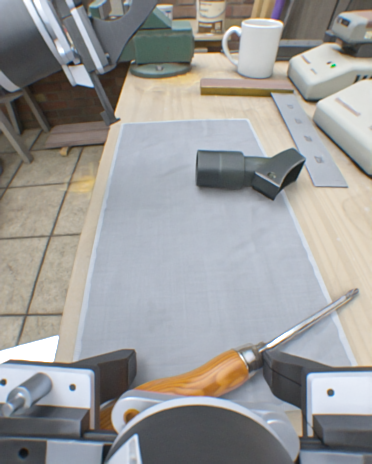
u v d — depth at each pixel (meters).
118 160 0.323
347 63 0.400
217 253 0.230
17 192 1.639
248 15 1.685
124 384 0.142
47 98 2.026
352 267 0.219
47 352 0.554
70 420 0.083
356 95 0.335
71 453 0.076
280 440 0.064
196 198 0.275
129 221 0.255
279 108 0.408
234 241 0.238
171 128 0.374
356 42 0.394
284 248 0.232
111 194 0.282
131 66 0.540
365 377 0.087
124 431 0.066
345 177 0.302
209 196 0.277
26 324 1.068
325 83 0.410
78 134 1.956
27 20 0.168
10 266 1.264
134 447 0.053
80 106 2.105
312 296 0.201
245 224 0.252
